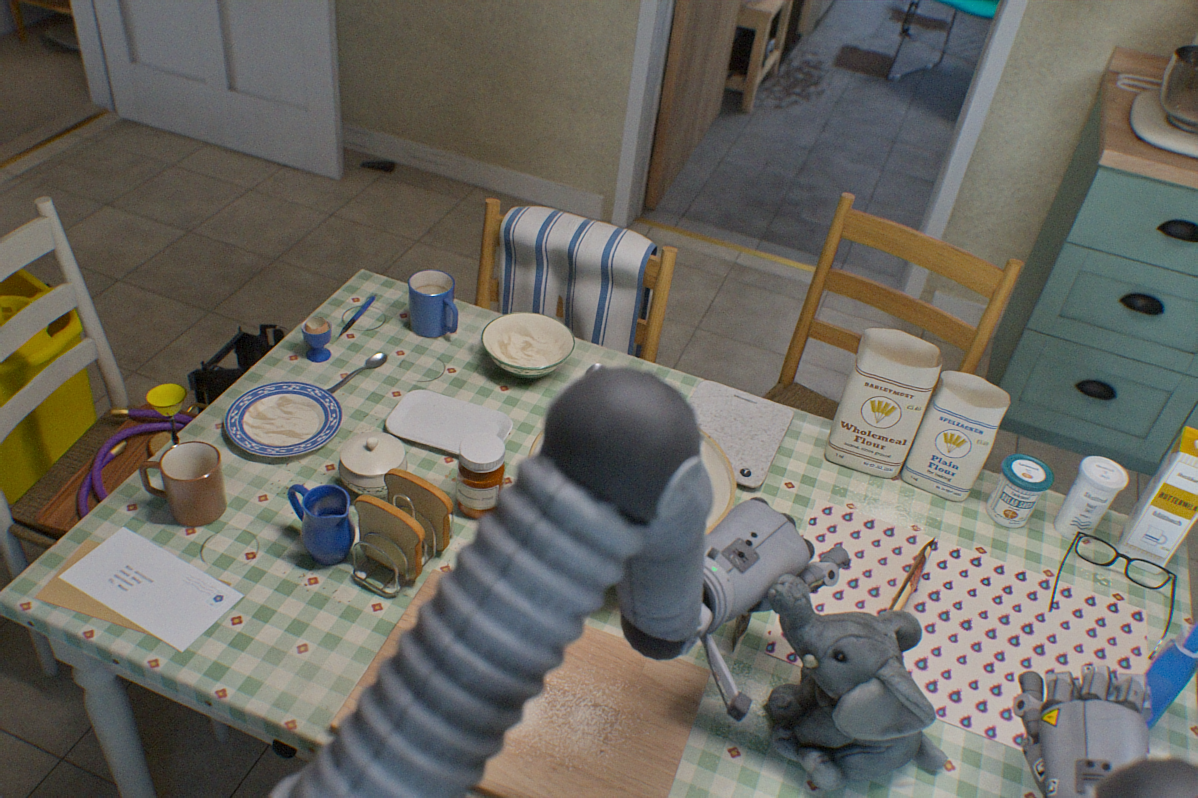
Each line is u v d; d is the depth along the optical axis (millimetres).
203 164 3779
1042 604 1514
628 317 1988
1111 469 1572
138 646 1323
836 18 5581
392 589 1430
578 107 3520
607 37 3338
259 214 3557
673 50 3441
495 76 3573
